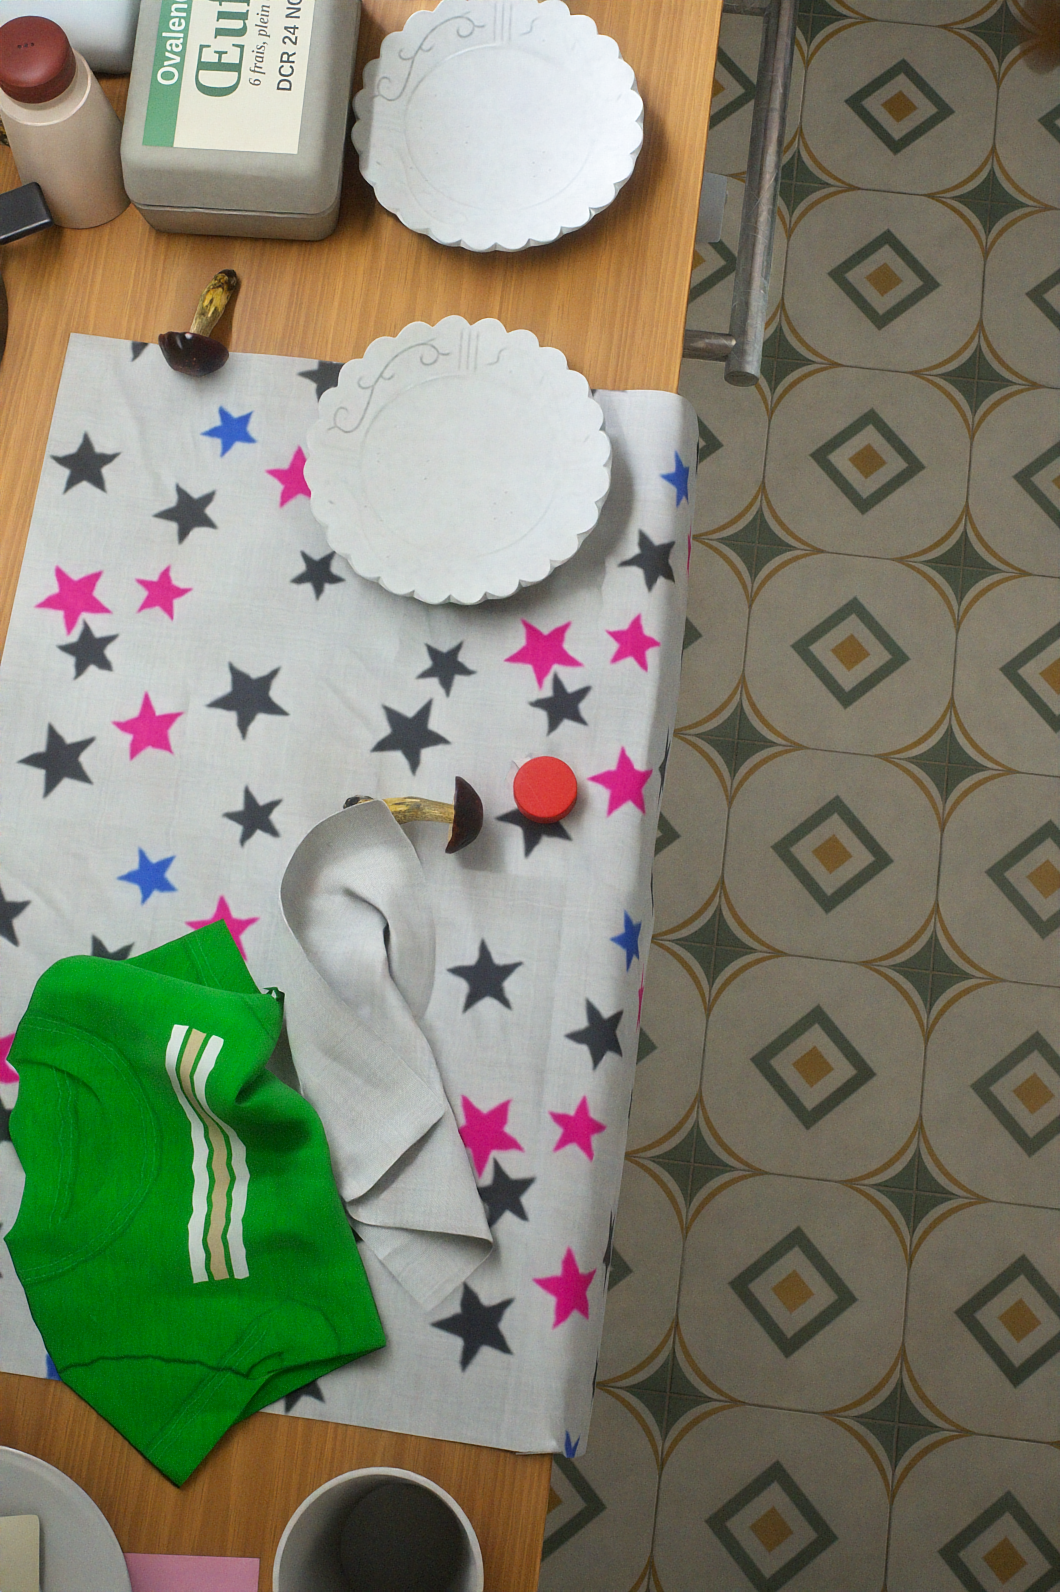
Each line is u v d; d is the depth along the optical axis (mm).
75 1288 878
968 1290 1746
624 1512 1704
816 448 1952
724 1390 1728
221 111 954
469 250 1010
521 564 942
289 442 983
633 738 941
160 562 968
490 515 959
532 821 932
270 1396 866
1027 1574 1687
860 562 1921
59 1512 843
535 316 1000
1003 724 1877
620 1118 918
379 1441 864
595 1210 893
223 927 919
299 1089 899
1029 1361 1731
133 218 1017
